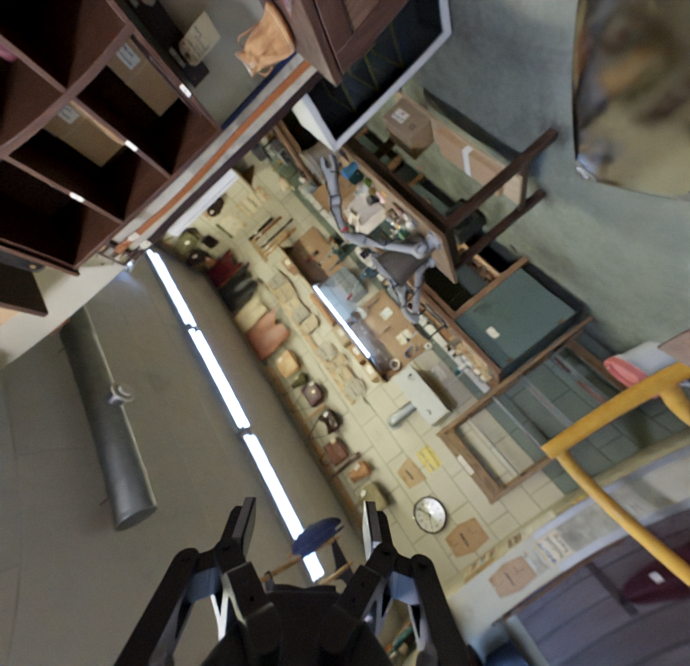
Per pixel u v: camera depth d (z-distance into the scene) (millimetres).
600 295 2906
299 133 4845
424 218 2143
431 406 3676
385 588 215
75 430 2164
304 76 1565
